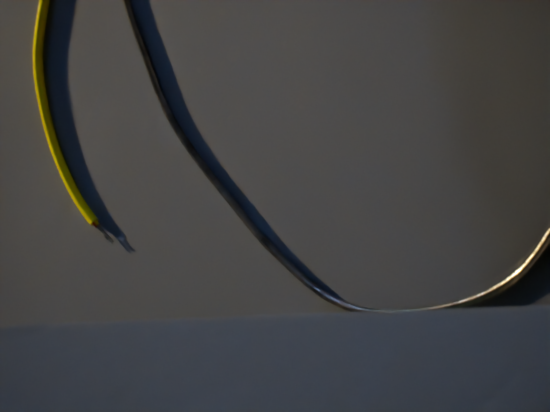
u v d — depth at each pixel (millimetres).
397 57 269
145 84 301
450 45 263
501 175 260
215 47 290
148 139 302
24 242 324
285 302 288
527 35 254
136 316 309
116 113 306
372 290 277
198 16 292
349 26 273
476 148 262
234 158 291
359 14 272
